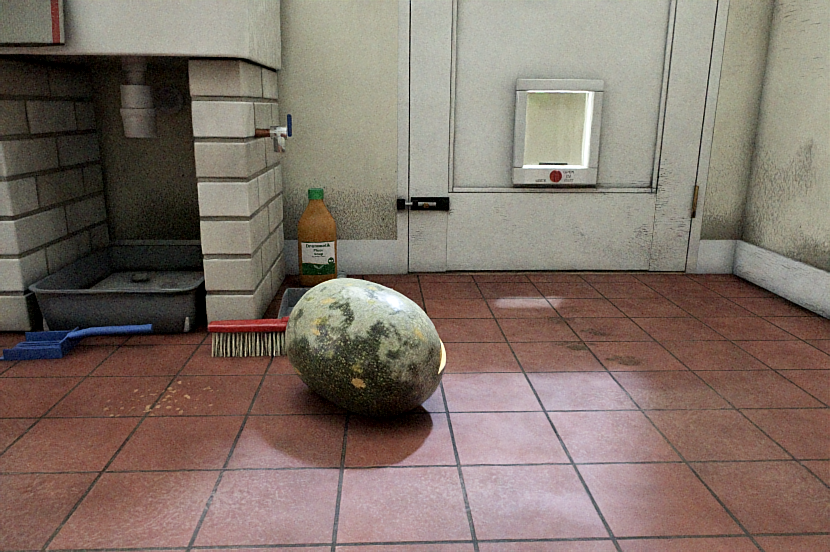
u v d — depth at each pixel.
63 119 1.458
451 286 1.688
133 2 1.136
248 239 1.291
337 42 1.642
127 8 1.138
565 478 0.814
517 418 0.970
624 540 0.697
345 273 1.577
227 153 1.246
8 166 1.245
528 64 1.692
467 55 1.679
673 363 1.188
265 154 1.465
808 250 1.537
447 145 1.722
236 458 0.853
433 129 1.710
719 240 1.825
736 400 1.038
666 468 0.839
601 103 1.701
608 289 1.675
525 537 0.701
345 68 1.659
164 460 0.846
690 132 1.744
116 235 1.741
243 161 1.252
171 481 0.799
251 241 1.298
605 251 1.818
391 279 1.752
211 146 1.242
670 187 1.780
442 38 1.652
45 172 1.387
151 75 1.641
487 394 1.051
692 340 1.308
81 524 0.715
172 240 1.752
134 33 1.150
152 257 1.674
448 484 0.798
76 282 1.464
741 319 1.443
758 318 1.451
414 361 0.894
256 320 1.214
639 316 1.457
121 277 1.610
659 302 1.565
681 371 1.152
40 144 1.362
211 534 0.701
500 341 1.292
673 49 1.686
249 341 1.203
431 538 0.698
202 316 1.395
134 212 1.727
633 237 1.812
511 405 1.013
